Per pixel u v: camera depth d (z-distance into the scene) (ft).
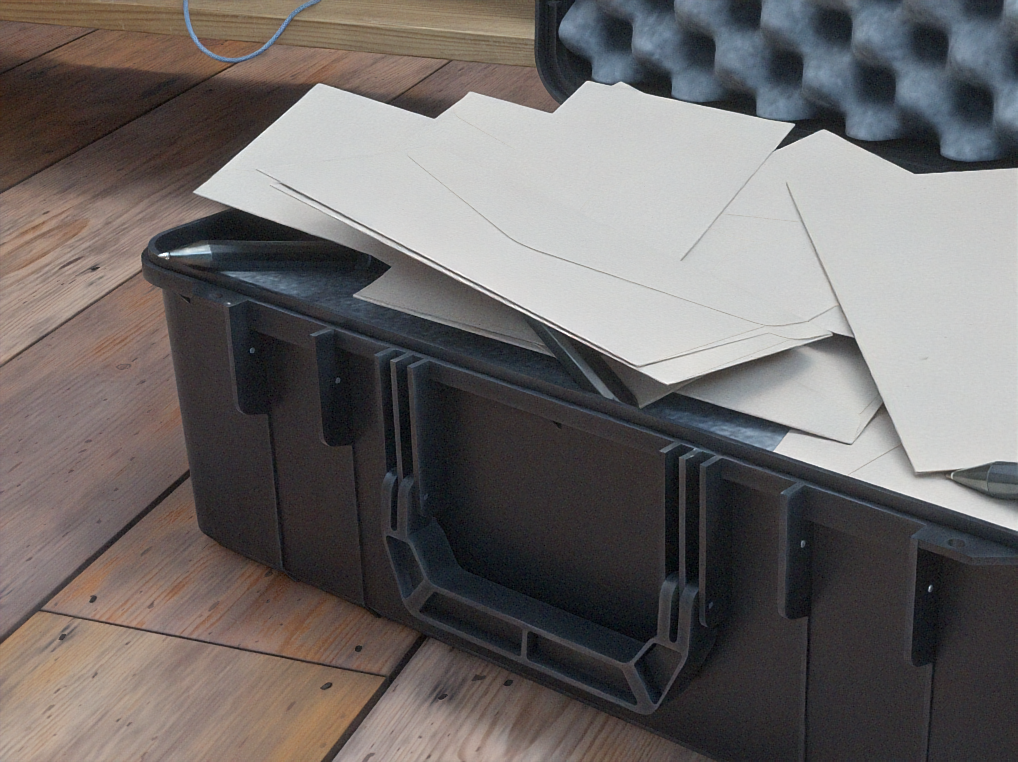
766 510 2.480
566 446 2.660
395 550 2.849
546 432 2.674
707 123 3.277
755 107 3.589
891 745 2.485
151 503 3.429
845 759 2.541
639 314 2.708
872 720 2.490
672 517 2.527
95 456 3.588
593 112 3.315
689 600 2.522
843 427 2.645
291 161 3.259
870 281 2.881
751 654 2.581
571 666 2.709
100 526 3.347
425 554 2.817
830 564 2.445
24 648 2.998
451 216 2.932
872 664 2.459
